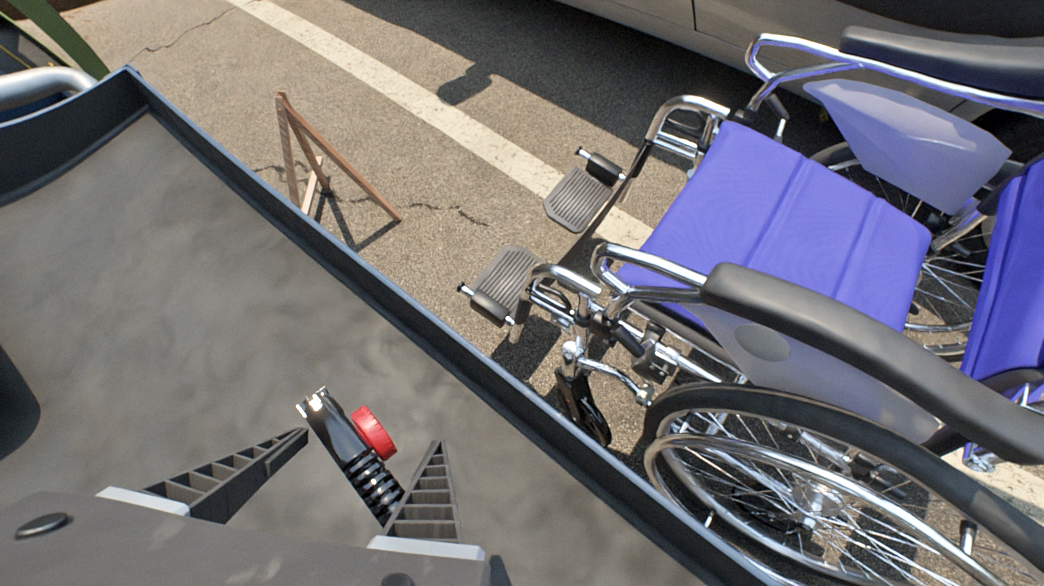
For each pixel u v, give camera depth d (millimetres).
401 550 129
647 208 1450
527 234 1432
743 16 1201
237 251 410
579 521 291
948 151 737
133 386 353
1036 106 655
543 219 1455
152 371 359
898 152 796
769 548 962
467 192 1527
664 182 1495
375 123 1712
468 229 1455
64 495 119
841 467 691
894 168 821
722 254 788
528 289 850
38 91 495
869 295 761
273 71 1915
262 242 413
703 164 881
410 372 346
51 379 360
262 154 1675
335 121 1732
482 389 335
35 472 324
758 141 875
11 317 394
